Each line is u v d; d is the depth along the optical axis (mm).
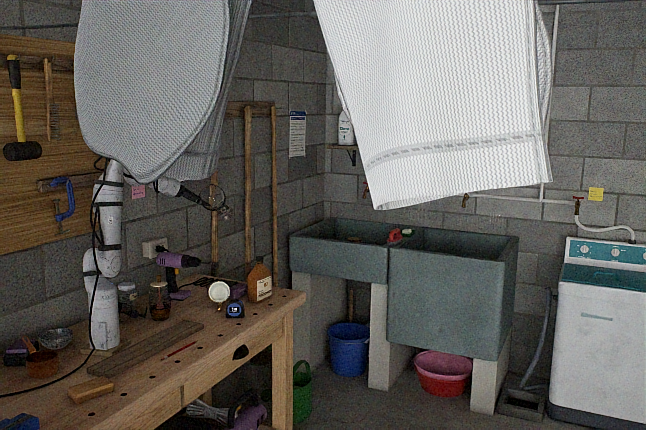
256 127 3250
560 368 3164
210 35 242
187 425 2601
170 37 251
